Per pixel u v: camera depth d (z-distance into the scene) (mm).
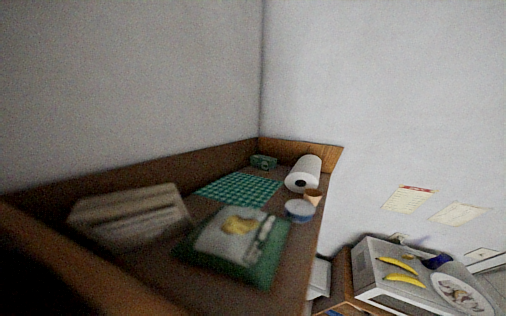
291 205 407
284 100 660
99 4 214
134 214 242
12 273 157
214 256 243
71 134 234
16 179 205
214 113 478
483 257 763
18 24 171
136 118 301
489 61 407
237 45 463
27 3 171
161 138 359
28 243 130
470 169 566
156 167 358
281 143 749
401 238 854
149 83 299
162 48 298
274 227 315
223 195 492
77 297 196
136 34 259
